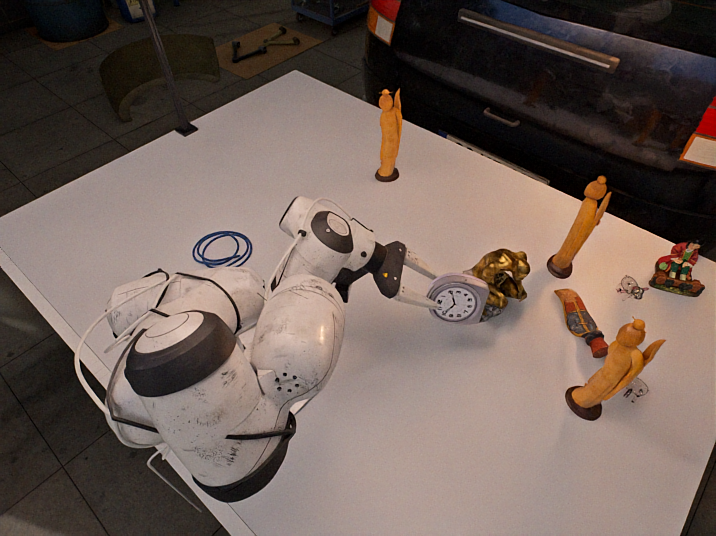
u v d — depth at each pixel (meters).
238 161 1.587
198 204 1.445
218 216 1.410
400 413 1.010
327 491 0.907
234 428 0.450
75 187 1.497
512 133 1.755
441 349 1.113
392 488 0.911
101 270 1.271
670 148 1.450
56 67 3.656
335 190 1.489
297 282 0.585
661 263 1.242
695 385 1.053
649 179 1.532
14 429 1.788
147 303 0.715
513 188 1.497
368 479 0.922
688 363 1.090
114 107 3.146
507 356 1.101
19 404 1.853
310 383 0.498
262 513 0.882
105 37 4.004
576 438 0.975
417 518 0.877
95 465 1.702
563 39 1.516
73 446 1.747
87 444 1.752
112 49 3.858
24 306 2.164
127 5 4.068
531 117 1.673
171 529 1.568
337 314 0.568
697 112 1.373
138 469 1.694
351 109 1.801
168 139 1.669
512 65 1.640
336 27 3.986
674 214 1.556
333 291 0.602
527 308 1.191
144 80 3.454
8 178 2.769
